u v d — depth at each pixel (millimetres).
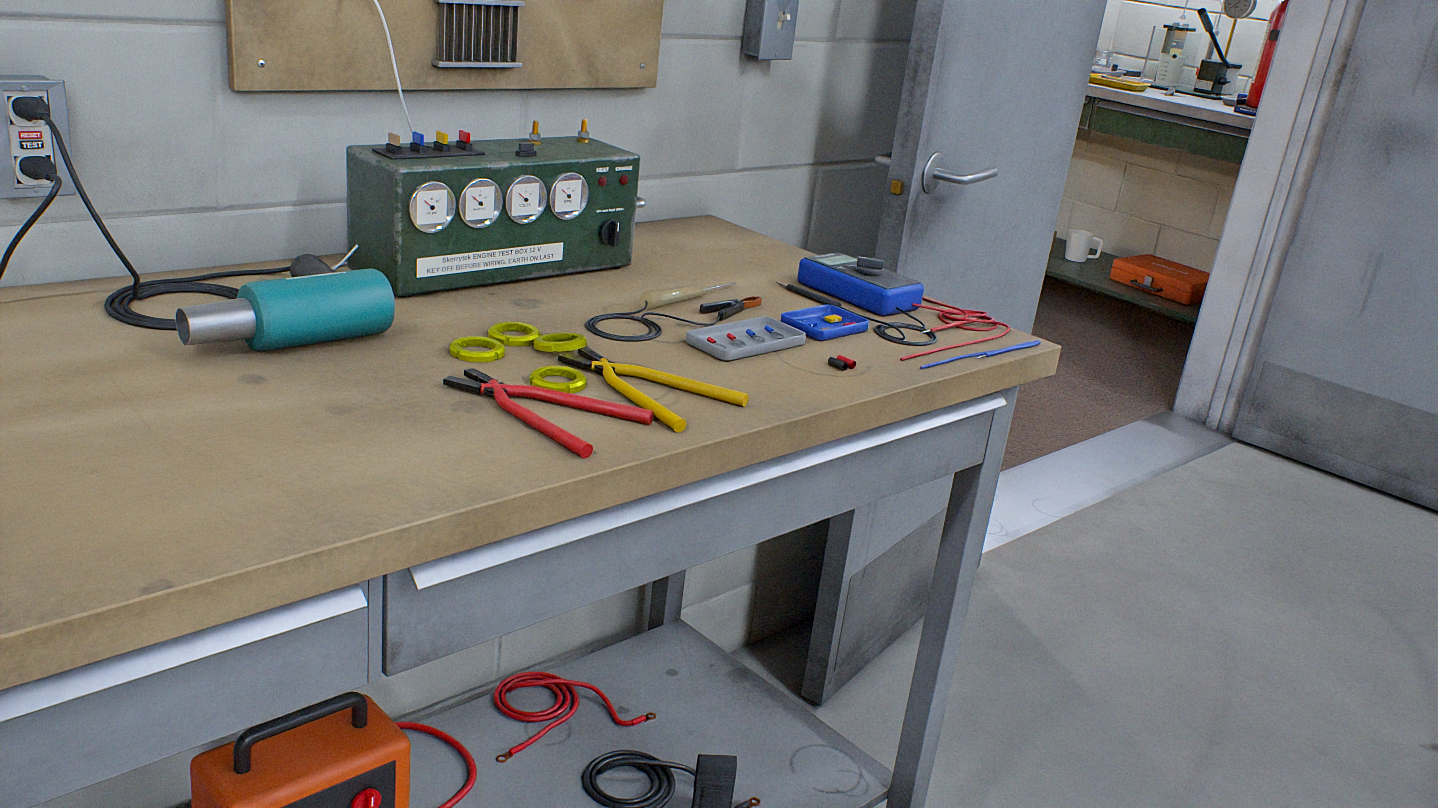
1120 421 3805
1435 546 3224
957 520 1575
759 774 1760
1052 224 2469
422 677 1862
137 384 1083
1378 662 2644
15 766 801
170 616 803
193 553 839
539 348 1261
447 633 1014
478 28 1499
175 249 1376
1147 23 4804
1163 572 2910
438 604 996
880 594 2316
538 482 996
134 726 848
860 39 2018
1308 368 3560
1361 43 3295
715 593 2291
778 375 1287
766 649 2414
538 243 1470
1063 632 2604
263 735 1360
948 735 2226
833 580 2152
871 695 2312
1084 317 4824
